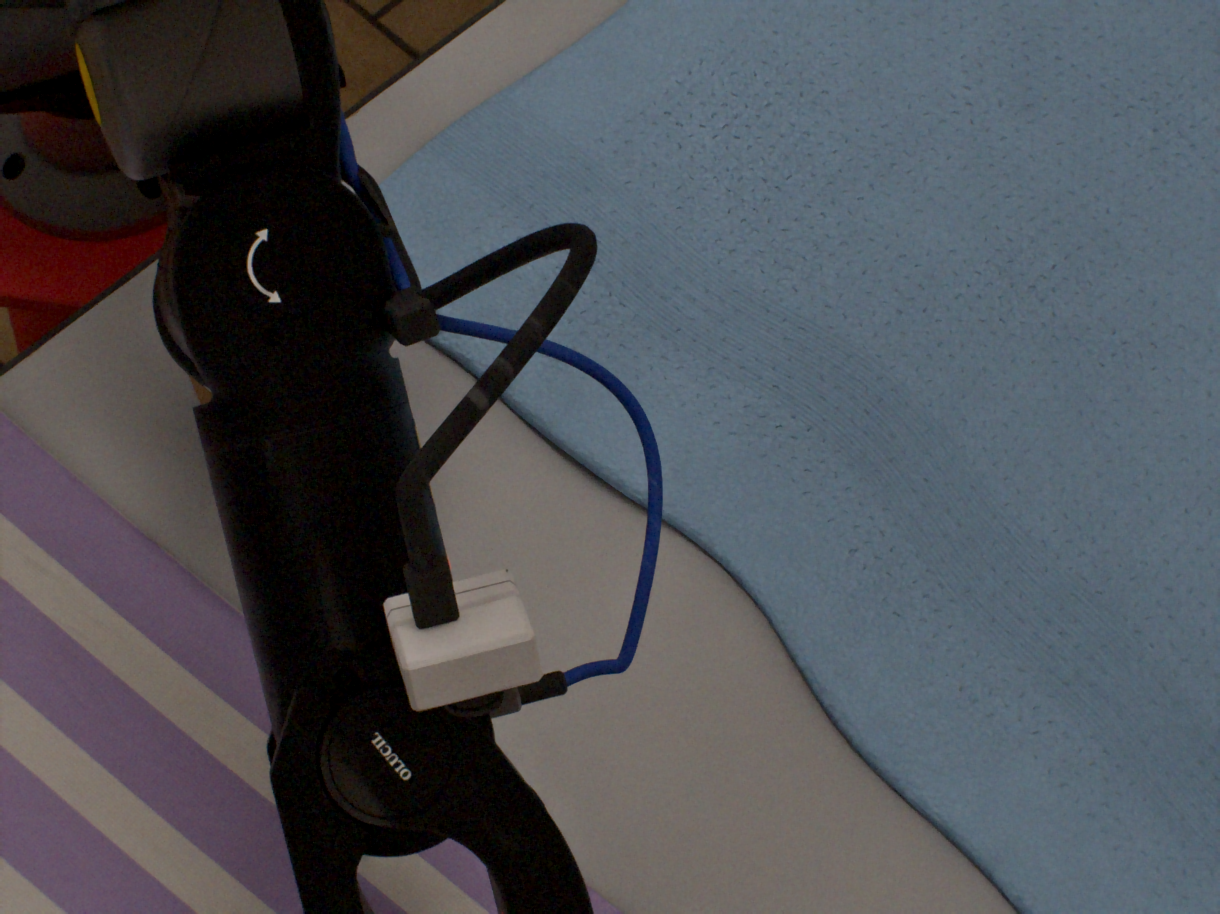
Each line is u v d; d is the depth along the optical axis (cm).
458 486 121.7
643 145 129.6
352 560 96.7
